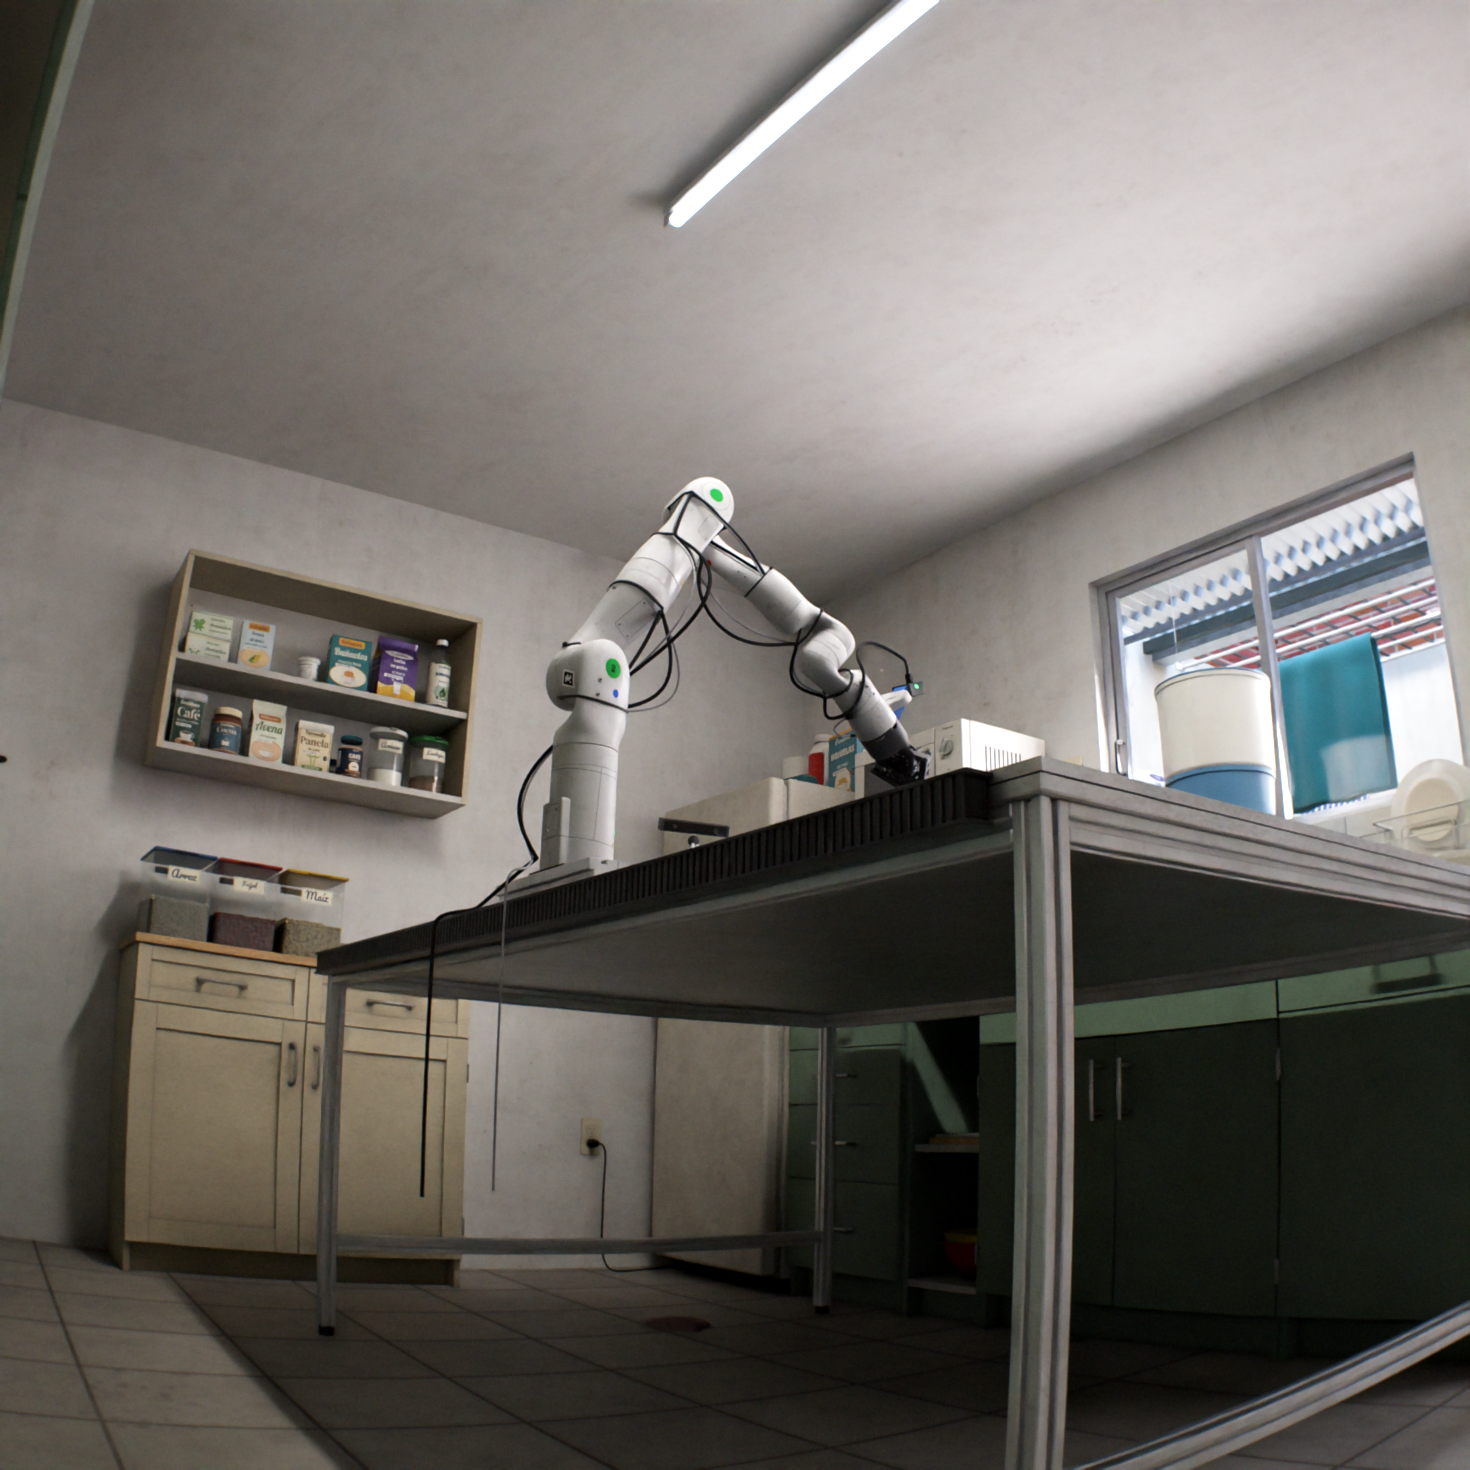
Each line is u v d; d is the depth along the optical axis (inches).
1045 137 89.42
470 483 148.11
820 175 95.63
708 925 64.59
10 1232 104.47
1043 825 37.38
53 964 115.04
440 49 81.14
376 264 106.50
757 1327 104.72
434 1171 120.12
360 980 91.04
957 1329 102.37
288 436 136.18
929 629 162.29
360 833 139.34
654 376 125.71
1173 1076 91.76
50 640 122.39
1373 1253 73.31
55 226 96.24
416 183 95.97
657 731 166.30
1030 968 36.80
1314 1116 80.42
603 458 142.34
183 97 83.02
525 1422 66.93
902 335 117.52
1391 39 73.18
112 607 127.49
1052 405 128.29
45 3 12.96
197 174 92.21
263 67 81.06
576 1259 141.05
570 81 85.18
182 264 104.08
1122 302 109.83
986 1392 76.87
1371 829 104.17
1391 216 92.63
